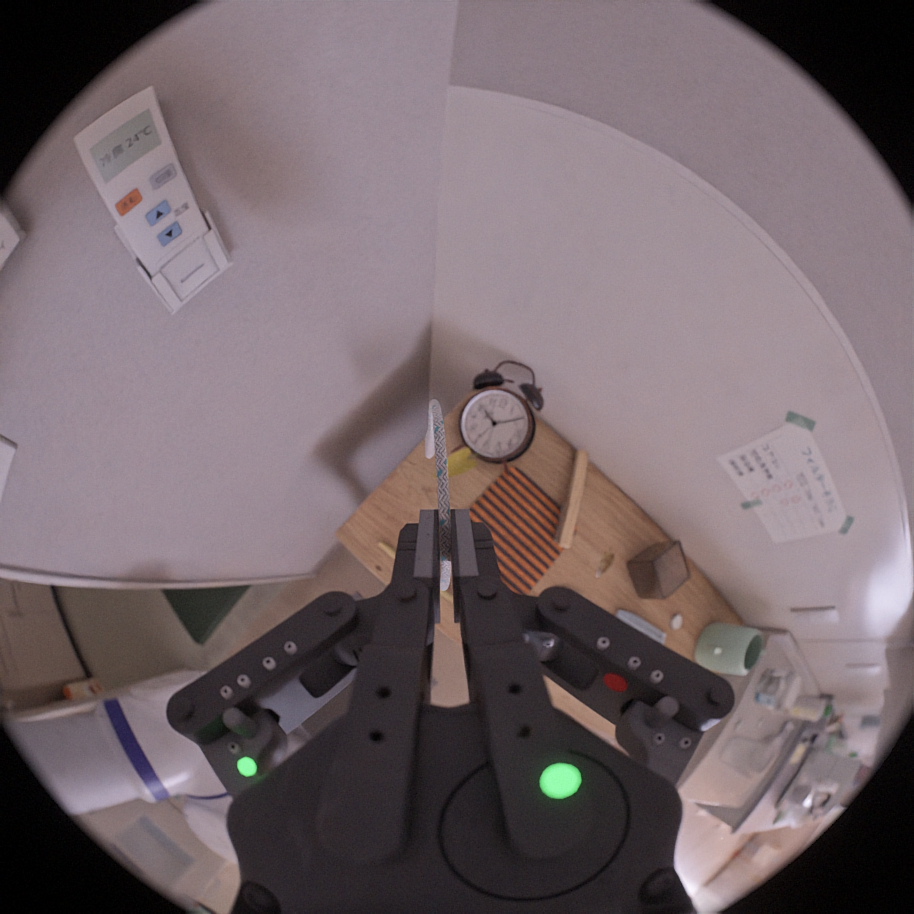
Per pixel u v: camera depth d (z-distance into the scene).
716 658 0.370
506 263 0.347
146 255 0.097
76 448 0.125
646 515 0.524
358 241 0.284
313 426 0.486
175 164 0.065
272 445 0.421
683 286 0.210
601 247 0.244
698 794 0.234
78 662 0.546
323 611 0.066
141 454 0.209
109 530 0.194
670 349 0.275
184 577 0.377
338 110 0.126
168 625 0.903
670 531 0.507
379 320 0.434
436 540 0.095
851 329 0.080
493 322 0.457
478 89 0.146
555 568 0.483
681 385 0.296
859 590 0.138
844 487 0.149
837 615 0.188
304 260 0.249
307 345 0.348
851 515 0.145
